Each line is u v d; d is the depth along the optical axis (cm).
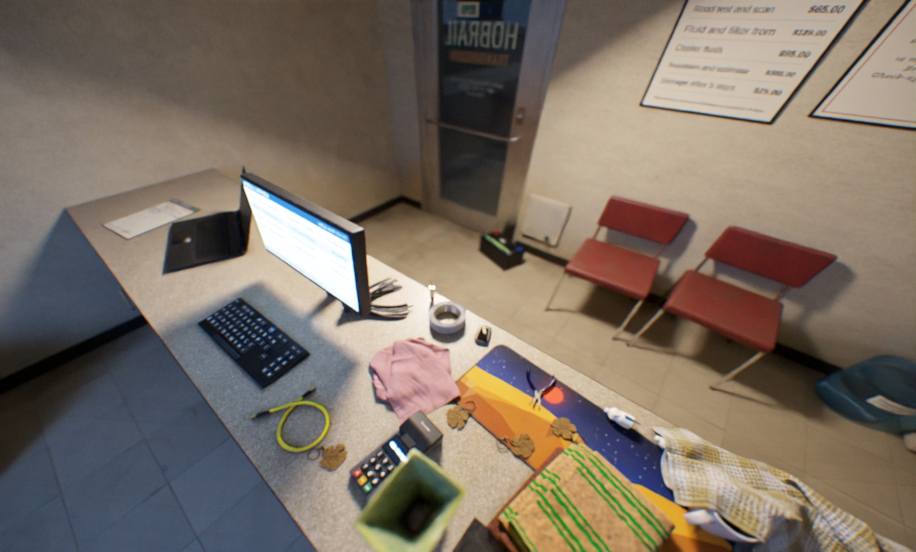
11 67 121.9
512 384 81.3
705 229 173.3
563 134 189.5
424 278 241.9
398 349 86.3
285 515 129.3
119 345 193.5
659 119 156.3
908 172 119.2
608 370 181.3
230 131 186.6
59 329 173.9
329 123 230.0
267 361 85.4
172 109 162.6
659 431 71.4
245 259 121.4
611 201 187.0
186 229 134.6
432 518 42.3
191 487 136.7
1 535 124.2
